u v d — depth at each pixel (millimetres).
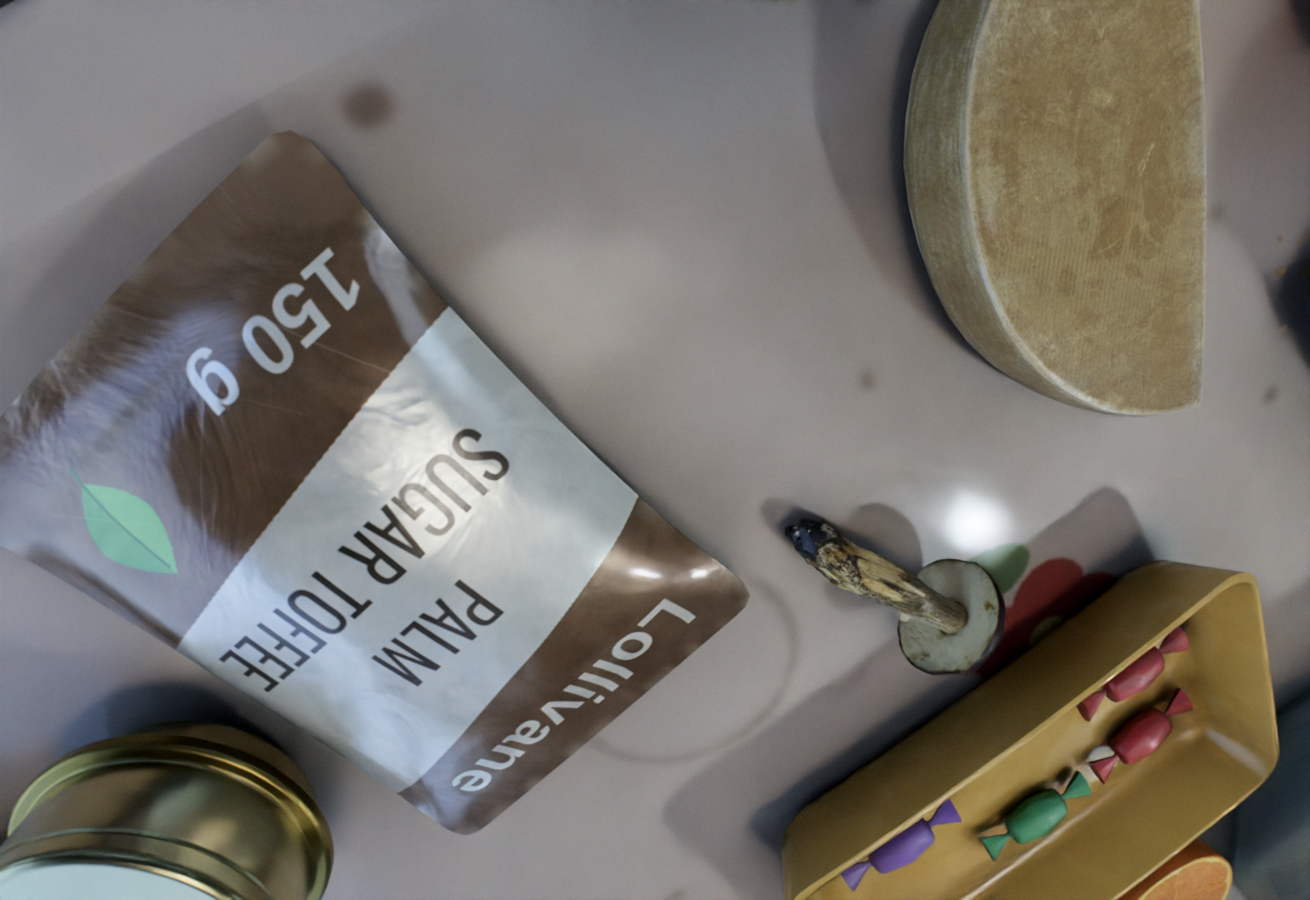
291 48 119
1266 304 205
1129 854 246
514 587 139
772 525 183
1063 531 213
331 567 126
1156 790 257
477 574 135
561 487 141
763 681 200
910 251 167
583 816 200
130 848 114
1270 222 195
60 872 109
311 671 135
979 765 189
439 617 136
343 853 182
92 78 112
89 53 111
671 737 198
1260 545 245
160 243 124
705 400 166
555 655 150
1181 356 161
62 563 122
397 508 127
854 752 221
